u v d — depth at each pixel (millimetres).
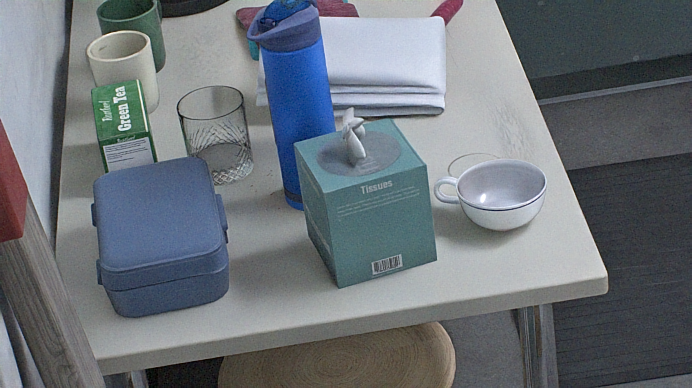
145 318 1827
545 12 3374
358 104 2110
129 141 2011
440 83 2110
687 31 3433
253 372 2199
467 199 1911
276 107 1897
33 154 1995
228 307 1825
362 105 2124
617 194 3237
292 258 1888
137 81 2117
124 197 1897
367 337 2232
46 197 2042
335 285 1836
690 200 3189
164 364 1791
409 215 1809
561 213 1899
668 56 3459
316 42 1861
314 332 1790
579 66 3449
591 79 3543
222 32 2375
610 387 2776
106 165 2022
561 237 1860
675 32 3431
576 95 3558
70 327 1663
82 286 1892
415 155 1801
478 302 1792
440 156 2031
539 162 1994
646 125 3442
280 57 1852
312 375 2179
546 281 1796
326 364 2195
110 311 1845
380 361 2187
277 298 1828
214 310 1824
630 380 2779
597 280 1794
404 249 1829
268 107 2181
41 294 1594
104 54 2208
